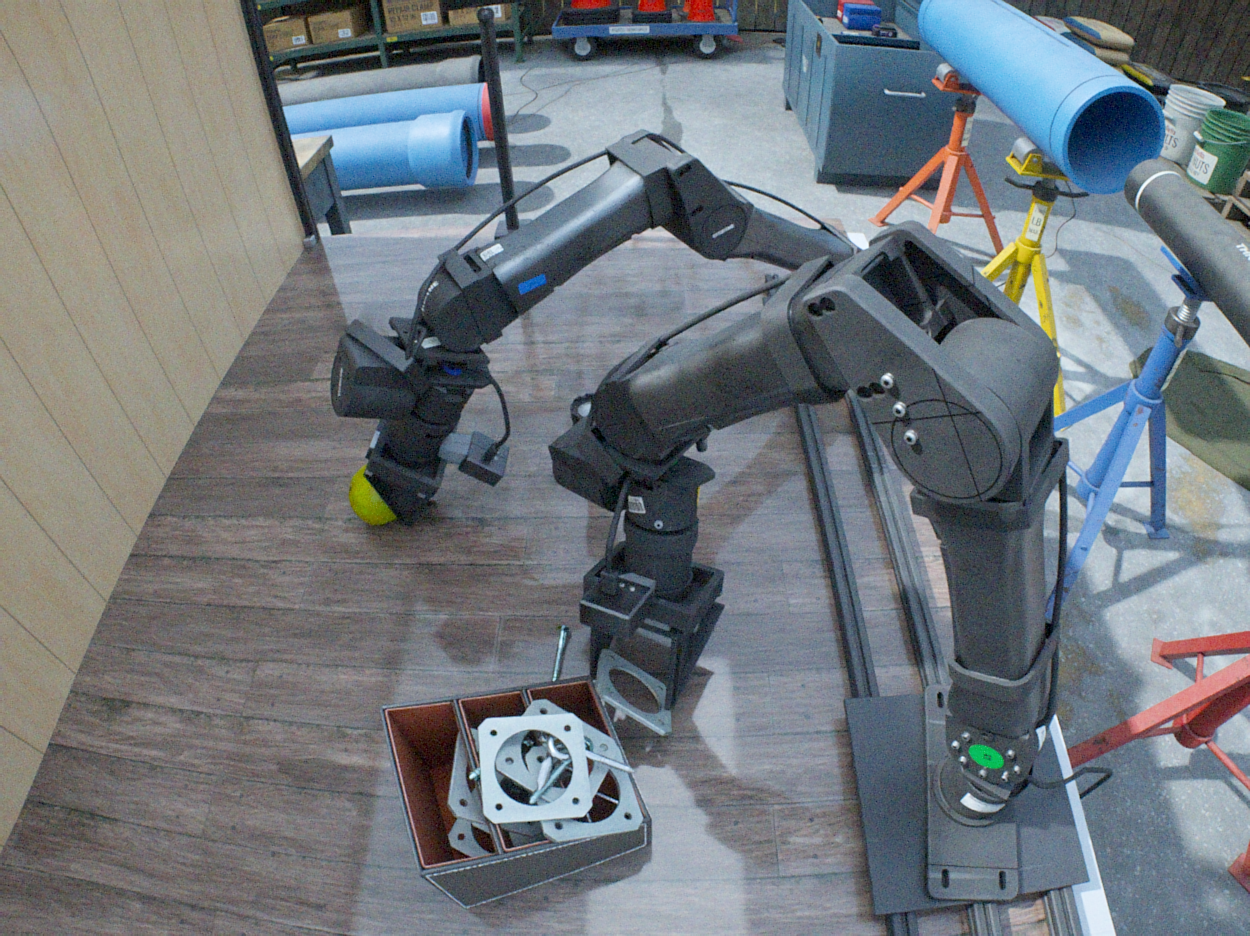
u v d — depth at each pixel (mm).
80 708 616
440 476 694
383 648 674
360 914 499
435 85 3457
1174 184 1155
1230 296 993
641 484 552
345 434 885
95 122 655
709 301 1053
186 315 881
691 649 609
